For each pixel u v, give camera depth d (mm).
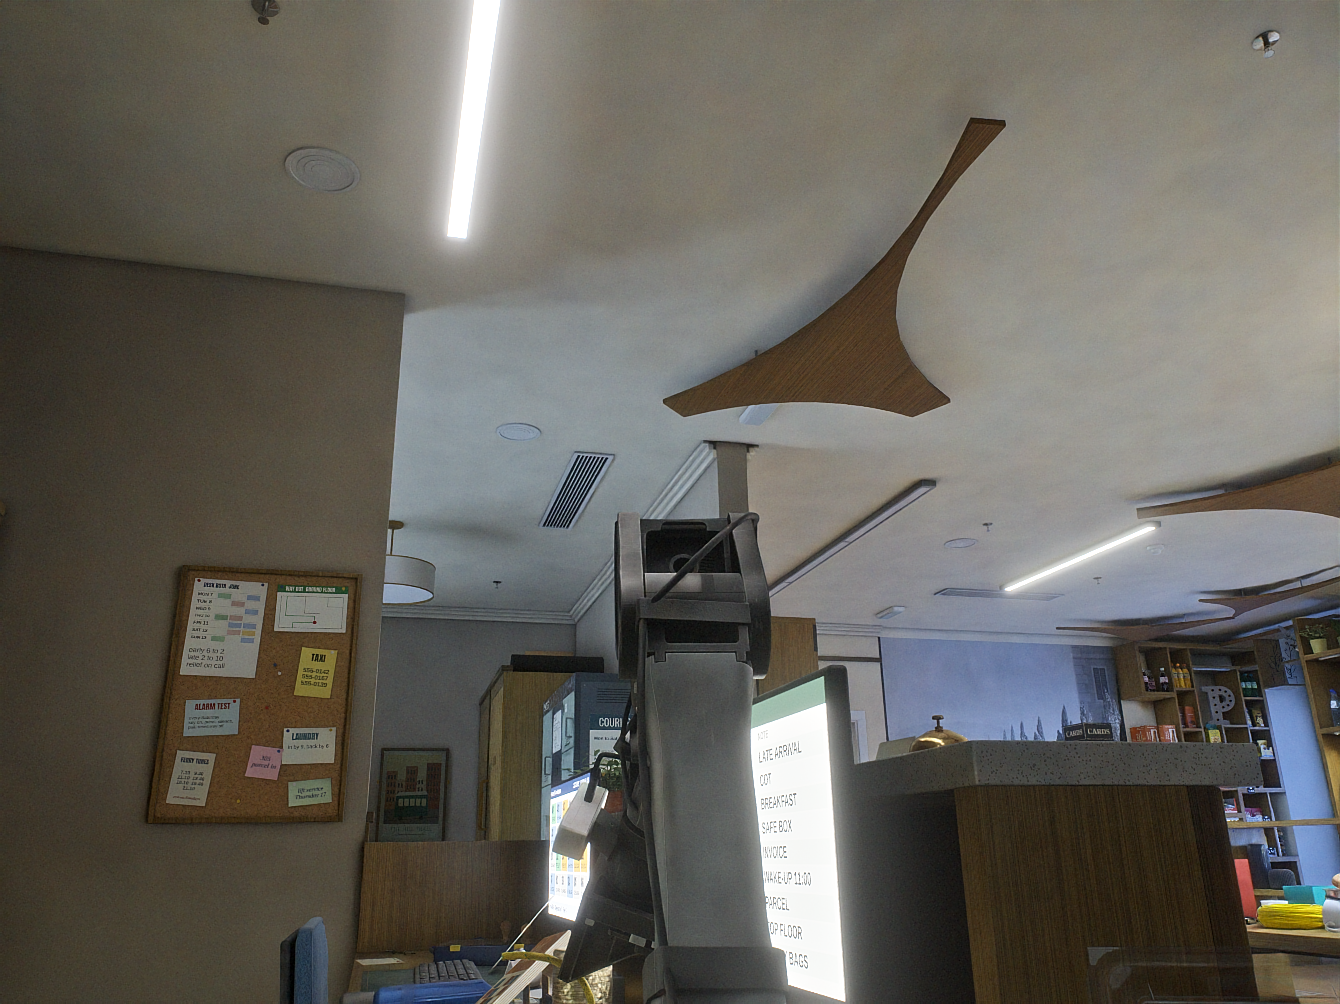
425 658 8014
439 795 7712
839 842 960
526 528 6233
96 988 2747
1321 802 9467
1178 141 2919
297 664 3128
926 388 4230
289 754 3039
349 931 2950
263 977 2857
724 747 526
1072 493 5800
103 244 3307
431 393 4406
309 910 2940
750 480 5503
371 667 3196
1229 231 3352
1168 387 4484
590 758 5340
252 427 3334
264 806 2981
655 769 524
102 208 3126
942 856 1348
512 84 2657
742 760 524
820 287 3638
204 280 3447
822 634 8986
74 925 2778
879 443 5038
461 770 7822
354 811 3053
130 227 3221
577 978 866
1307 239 3405
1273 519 6333
